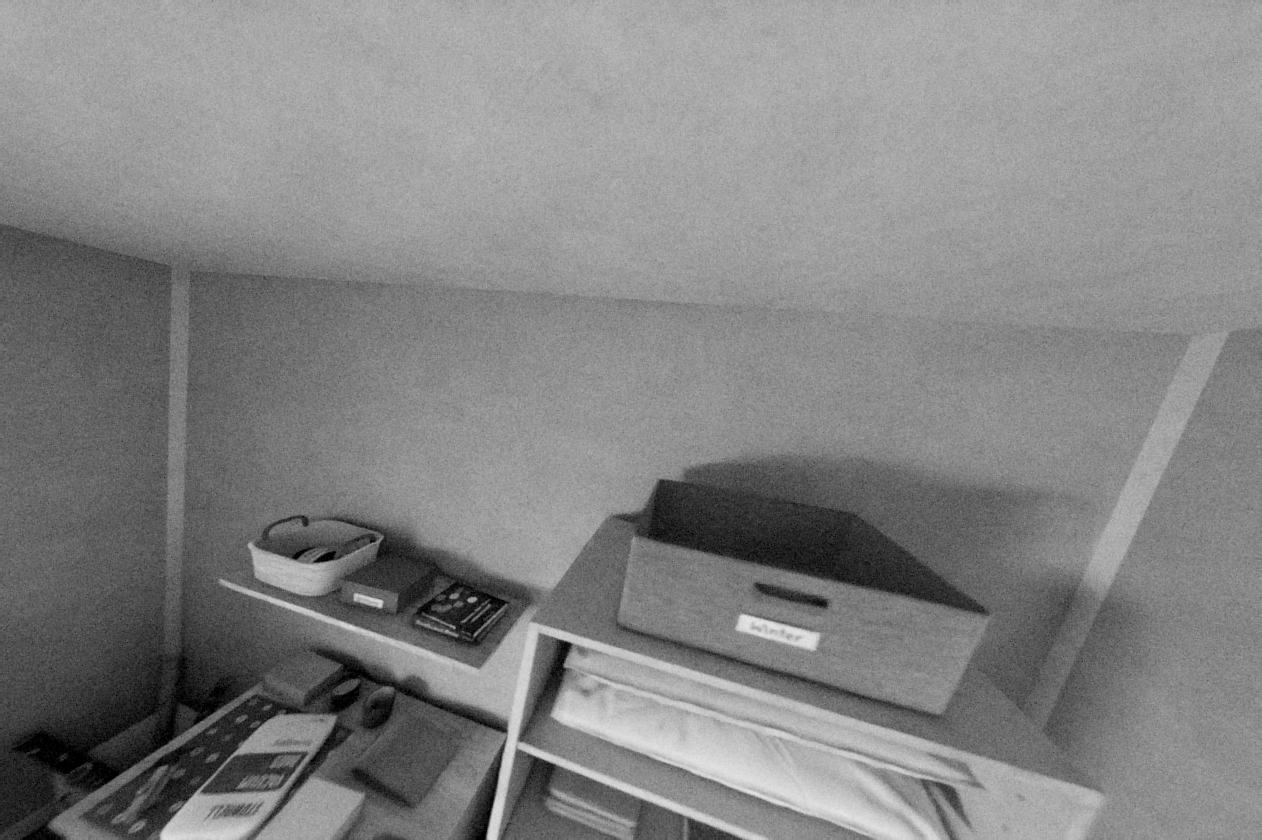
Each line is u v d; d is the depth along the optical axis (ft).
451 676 3.372
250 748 2.752
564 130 0.928
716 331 2.485
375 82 0.844
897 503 2.316
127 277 3.317
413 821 2.516
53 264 2.937
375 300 3.162
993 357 2.117
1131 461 2.010
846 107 0.753
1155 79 0.619
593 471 2.813
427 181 1.276
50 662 3.425
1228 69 0.589
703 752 1.477
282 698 3.275
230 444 3.801
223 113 1.032
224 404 3.764
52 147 1.369
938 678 1.229
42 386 3.024
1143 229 1.043
